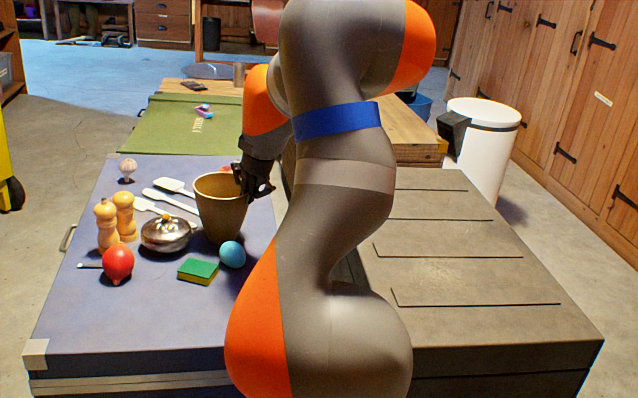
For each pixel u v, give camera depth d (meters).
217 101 2.582
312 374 0.569
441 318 1.166
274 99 0.863
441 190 1.759
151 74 4.709
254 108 0.992
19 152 3.024
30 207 2.499
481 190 2.400
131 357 0.973
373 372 0.577
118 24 5.849
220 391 1.061
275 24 3.734
